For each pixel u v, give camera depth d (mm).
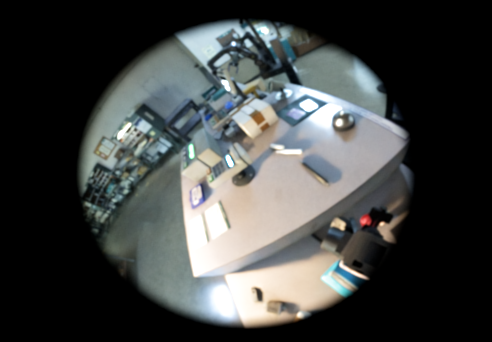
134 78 2914
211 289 1434
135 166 4472
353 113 457
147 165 4725
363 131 404
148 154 4619
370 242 165
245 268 553
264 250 437
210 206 602
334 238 255
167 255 2121
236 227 482
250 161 493
